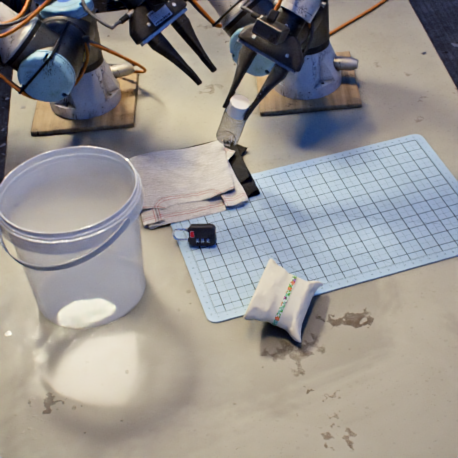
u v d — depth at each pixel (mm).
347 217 1580
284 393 1318
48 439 1282
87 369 1369
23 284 1506
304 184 1650
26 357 1392
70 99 1811
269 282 1400
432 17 3766
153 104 1862
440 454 1231
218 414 1297
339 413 1288
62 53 1639
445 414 1277
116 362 1376
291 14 1528
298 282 1417
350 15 2077
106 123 1806
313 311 1429
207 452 1252
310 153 1718
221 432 1275
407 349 1365
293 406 1300
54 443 1276
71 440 1278
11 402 1332
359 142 1735
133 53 2007
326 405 1299
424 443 1245
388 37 2000
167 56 1542
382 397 1304
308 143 1741
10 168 1733
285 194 1633
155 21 1530
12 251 1566
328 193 1628
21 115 1858
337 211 1592
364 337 1386
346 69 1833
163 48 1531
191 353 1381
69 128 1801
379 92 1851
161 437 1274
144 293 1477
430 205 1591
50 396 1336
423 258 1498
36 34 1630
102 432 1285
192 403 1314
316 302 1443
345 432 1264
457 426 1262
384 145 1720
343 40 2001
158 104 1861
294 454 1243
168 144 1762
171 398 1322
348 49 1974
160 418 1298
